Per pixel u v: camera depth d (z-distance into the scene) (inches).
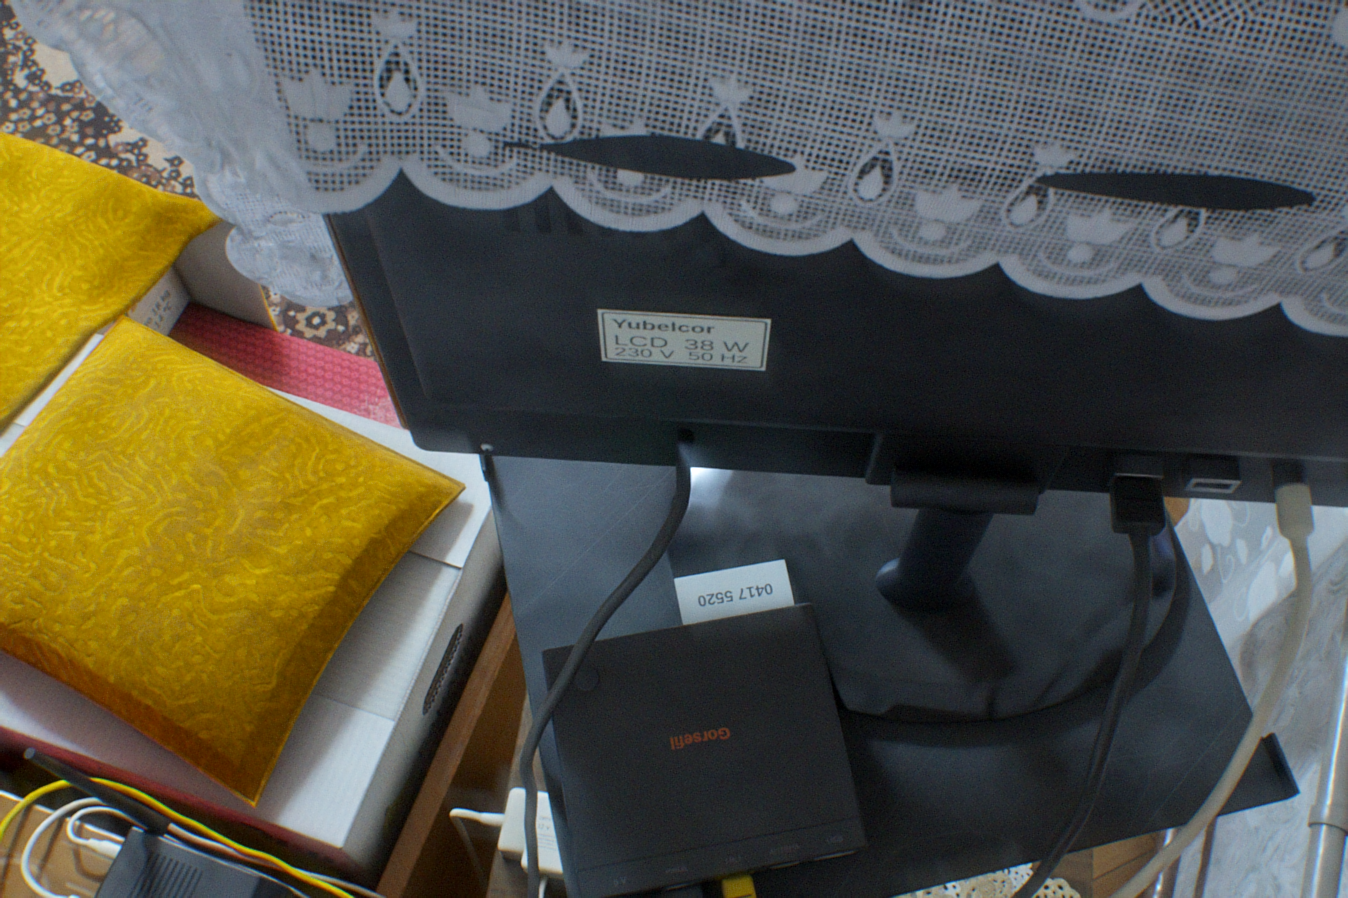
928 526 24.02
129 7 16.05
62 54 93.50
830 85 15.49
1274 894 53.34
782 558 27.34
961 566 25.45
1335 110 15.10
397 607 50.92
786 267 17.90
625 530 28.20
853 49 15.25
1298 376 19.46
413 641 50.35
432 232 17.71
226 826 53.65
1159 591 27.39
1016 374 19.91
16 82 92.42
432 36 15.13
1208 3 14.63
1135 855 71.20
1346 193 15.92
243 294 65.71
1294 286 17.33
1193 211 16.33
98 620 46.76
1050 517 27.74
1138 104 15.25
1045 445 22.59
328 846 47.42
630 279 18.38
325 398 65.52
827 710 25.30
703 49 15.10
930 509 23.44
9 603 47.41
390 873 50.09
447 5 14.90
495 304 19.14
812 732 25.16
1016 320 18.66
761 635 25.76
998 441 22.59
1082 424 21.10
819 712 25.29
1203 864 63.17
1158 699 26.73
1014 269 17.33
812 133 15.74
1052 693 26.47
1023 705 26.39
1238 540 57.36
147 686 46.39
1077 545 27.51
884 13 14.68
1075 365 19.59
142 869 39.49
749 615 25.90
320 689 49.54
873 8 14.63
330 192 15.75
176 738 46.83
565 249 17.86
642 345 19.82
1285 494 23.44
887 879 25.23
